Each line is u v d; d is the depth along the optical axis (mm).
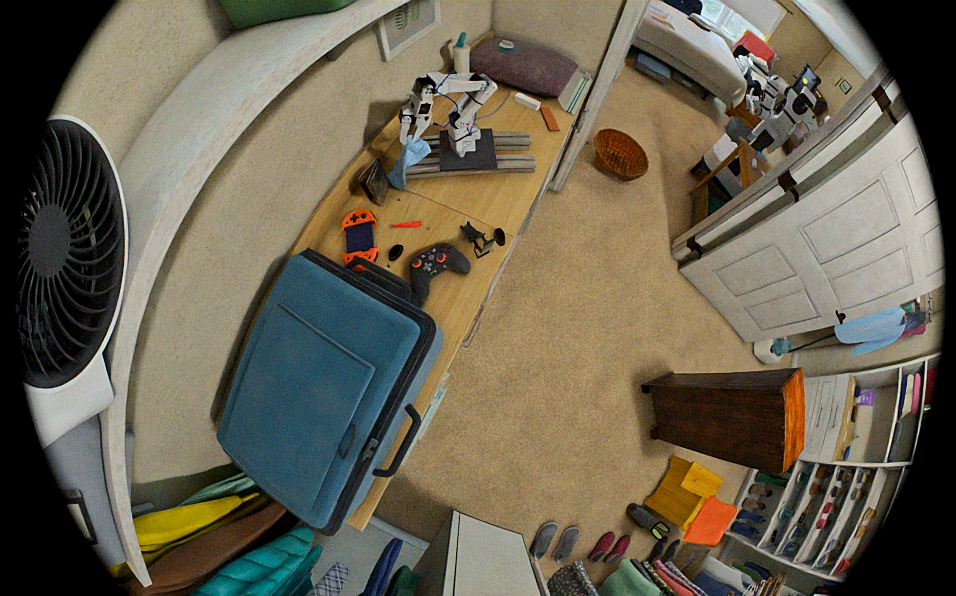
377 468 521
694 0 1845
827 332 1056
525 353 1545
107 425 61
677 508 1025
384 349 446
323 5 152
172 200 112
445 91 497
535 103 837
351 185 732
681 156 1984
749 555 802
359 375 421
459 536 746
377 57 534
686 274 1649
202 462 446
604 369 1530
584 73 936
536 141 820
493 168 767
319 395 409
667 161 1950
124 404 86
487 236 732
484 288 698
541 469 1383
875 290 371
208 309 425
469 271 688
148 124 141
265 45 154
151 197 109
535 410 1468
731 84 1789
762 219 972
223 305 468
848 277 544
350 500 400
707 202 1614
